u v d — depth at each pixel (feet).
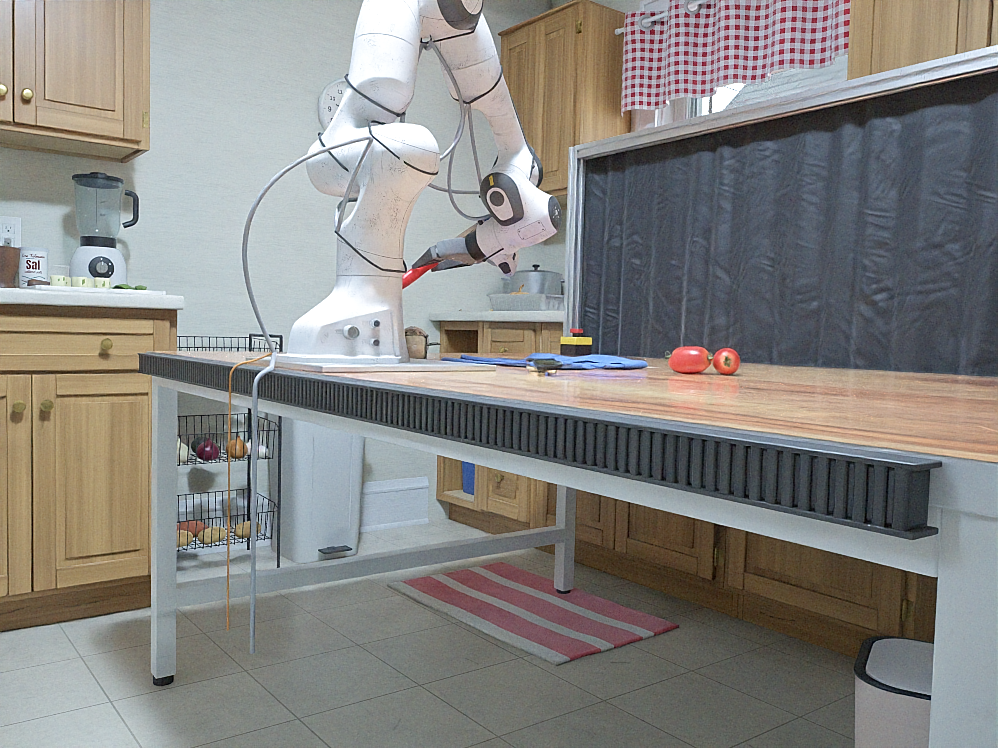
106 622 7.715
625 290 8.327
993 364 5.620
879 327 6.270
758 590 7.733
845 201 6.449
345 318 4.386
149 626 7.642
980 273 5.633
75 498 7.447
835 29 8.688
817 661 7.224
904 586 6.703
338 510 9.992
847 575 7.043
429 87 11.675
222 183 10.027
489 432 2.686
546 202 5.602
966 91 5.748
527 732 5.808
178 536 9.047
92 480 7.522
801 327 6.761
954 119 5.801
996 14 7.015
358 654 7.115
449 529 11.650
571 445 2.357
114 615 7.904
